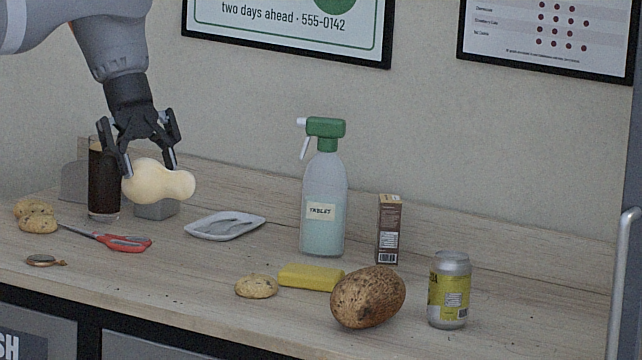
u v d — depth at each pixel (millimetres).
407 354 2885
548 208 3309
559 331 3035
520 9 3251
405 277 3270
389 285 2975
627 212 2485
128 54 3109
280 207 3540
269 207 3552
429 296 3008
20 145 3887
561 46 3225
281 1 3490
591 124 3239
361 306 2928
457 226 3358
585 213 3275
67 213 3537
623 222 2477
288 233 3494
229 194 3593
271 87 3553
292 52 3499
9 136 3897
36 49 3820
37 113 3849
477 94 3339
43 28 3032
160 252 3329
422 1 3360
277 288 3136
